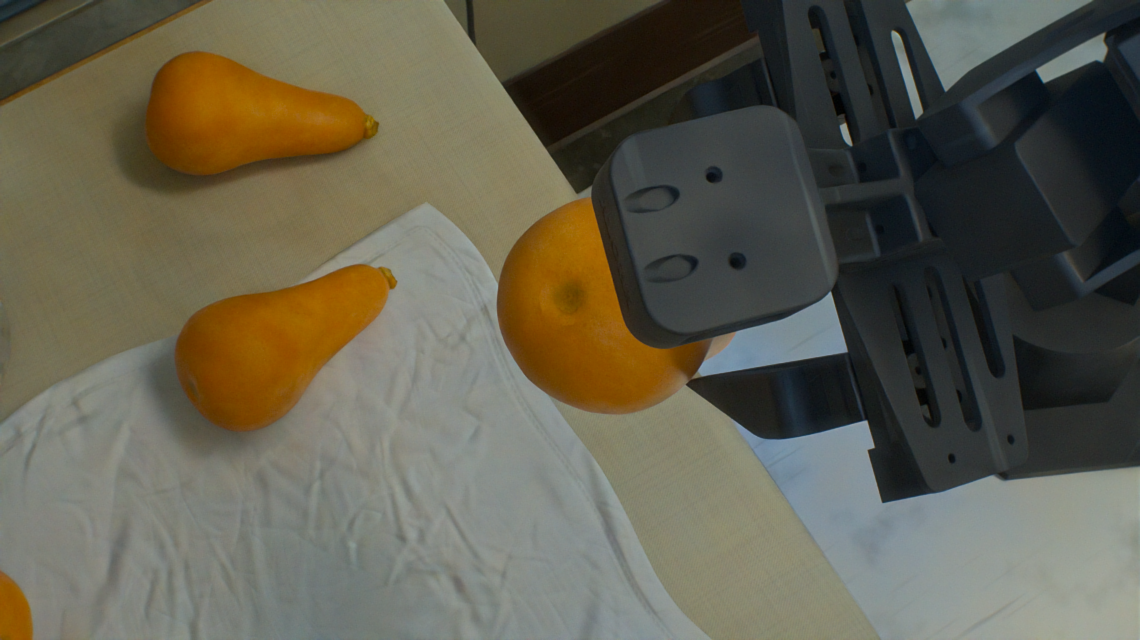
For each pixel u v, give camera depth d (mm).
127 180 907
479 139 906
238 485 820
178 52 945
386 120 915
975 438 437
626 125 1948
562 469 813
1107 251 390
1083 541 944
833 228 388
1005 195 376
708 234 365
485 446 822
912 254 422
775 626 773
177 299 871
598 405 494
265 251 881
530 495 809
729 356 1011
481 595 787
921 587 938
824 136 432
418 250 876
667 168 366
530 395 833
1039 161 371
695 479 809
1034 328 918
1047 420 970
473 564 795
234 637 785
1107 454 958
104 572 803
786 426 460
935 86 462
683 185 366
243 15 955
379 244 878
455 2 1633
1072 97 384
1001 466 440
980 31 1110
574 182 1917
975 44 1106
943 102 388
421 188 894
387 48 938
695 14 1879
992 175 376
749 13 459
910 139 403
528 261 493
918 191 393
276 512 813
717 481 808
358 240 881
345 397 839
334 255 878
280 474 822
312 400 839
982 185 379
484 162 899
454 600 787
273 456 826
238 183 902
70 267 884
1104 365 926
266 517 812
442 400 835
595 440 821
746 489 805
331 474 820
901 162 395
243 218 892
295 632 784
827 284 368
